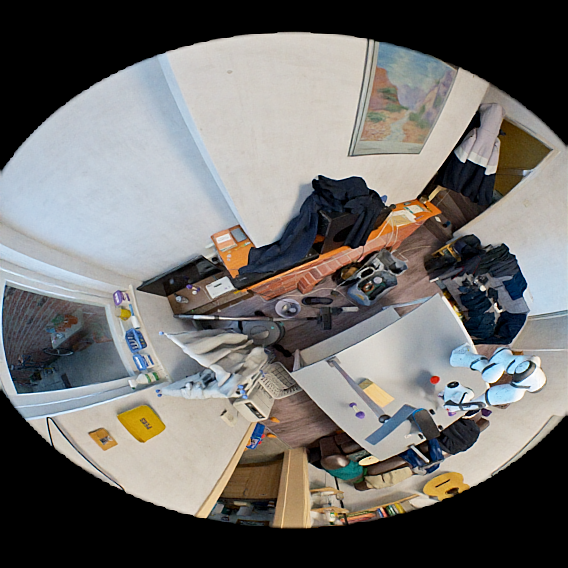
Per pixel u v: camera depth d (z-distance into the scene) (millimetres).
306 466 740
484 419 549
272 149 418
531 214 640
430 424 520
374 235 1099
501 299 1279
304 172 583
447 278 1499
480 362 540
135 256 910
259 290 1278
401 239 1789
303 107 263
